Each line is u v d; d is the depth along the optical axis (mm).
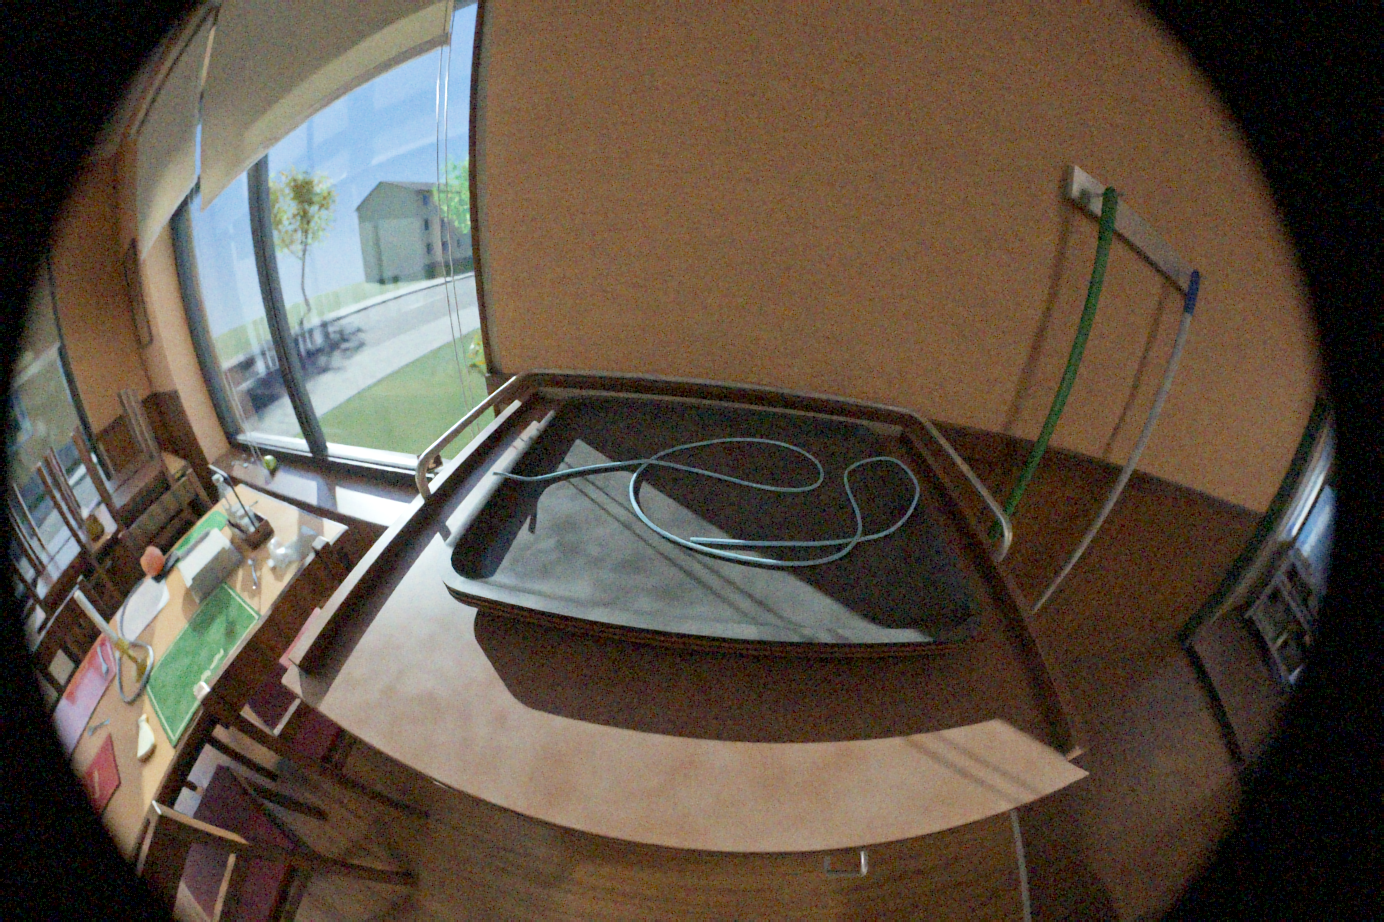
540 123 383
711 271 491
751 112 354
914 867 584
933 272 430
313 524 680
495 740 184
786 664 243
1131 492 525
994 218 356
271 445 1121
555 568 286
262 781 529
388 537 298
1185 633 797
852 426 486
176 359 758
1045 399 485
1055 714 165
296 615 421
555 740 191
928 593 269
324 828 521
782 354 544
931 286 442
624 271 506
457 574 248
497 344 595
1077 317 388
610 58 322
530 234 483
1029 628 228
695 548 309
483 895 536
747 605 265
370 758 782
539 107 368
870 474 418
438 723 185
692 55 313
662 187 431
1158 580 665
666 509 352
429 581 281
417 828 648
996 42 182
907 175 361
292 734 368
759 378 571
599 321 553
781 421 493
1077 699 878
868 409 555
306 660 183
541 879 615
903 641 214
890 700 212
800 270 471
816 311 500
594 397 514
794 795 165
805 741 194
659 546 313
